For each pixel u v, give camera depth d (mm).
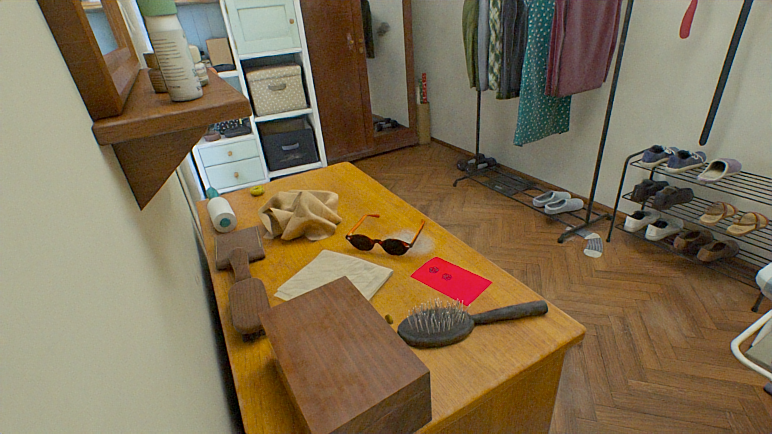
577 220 2428
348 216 880
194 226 1051
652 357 1504
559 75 1955
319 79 3186
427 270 673
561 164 2703
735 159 1813
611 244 2174
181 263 566
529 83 2145
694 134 1931
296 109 2321
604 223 2370
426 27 3591
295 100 2295
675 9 1845
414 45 3849
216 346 646
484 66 2349
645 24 1977
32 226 163
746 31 1646
